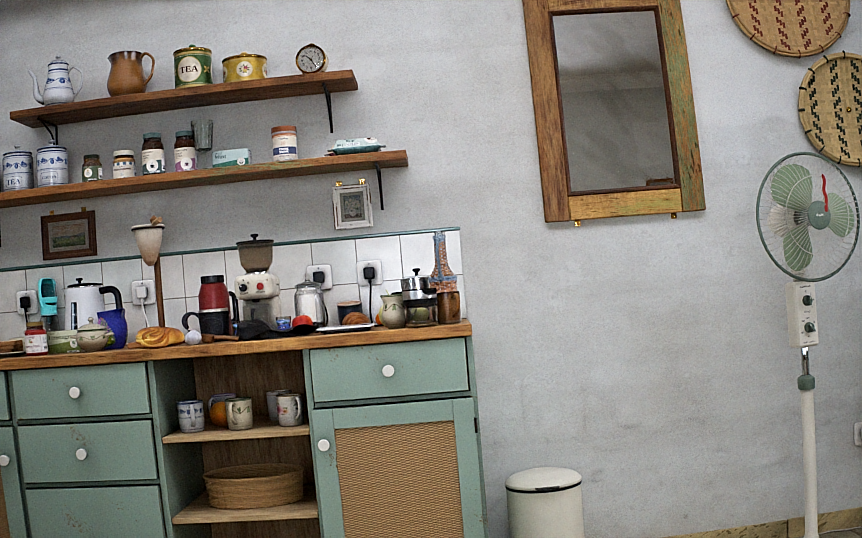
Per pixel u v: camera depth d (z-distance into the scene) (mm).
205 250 3185
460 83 3207
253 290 2876
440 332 2685
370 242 3185
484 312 3187
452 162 3200
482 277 3190
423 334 2685
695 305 3183
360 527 2689
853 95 3191
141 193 3204
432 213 3196
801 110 3155
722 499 3165
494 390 3180
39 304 3187
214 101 3149
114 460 2693
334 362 2696
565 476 2949
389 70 3209
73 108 3010
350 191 3187
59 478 2692
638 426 3174
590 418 3176
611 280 3187
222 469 2996
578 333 3183
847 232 2796
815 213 2722
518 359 3182
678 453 3170
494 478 3172
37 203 3190
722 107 3199
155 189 3171
